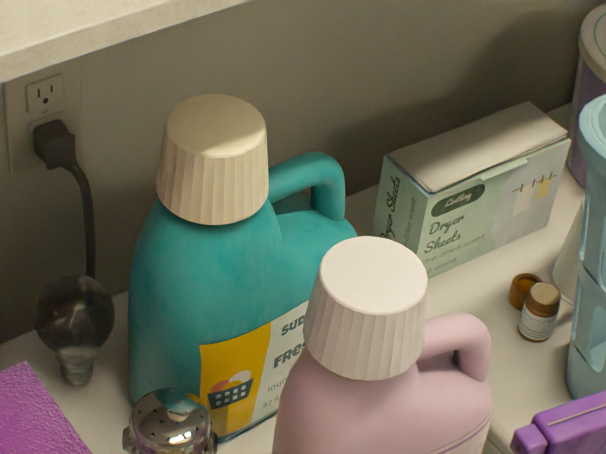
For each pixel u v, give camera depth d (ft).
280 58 3.991
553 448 2.304
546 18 4.724
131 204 3.990
